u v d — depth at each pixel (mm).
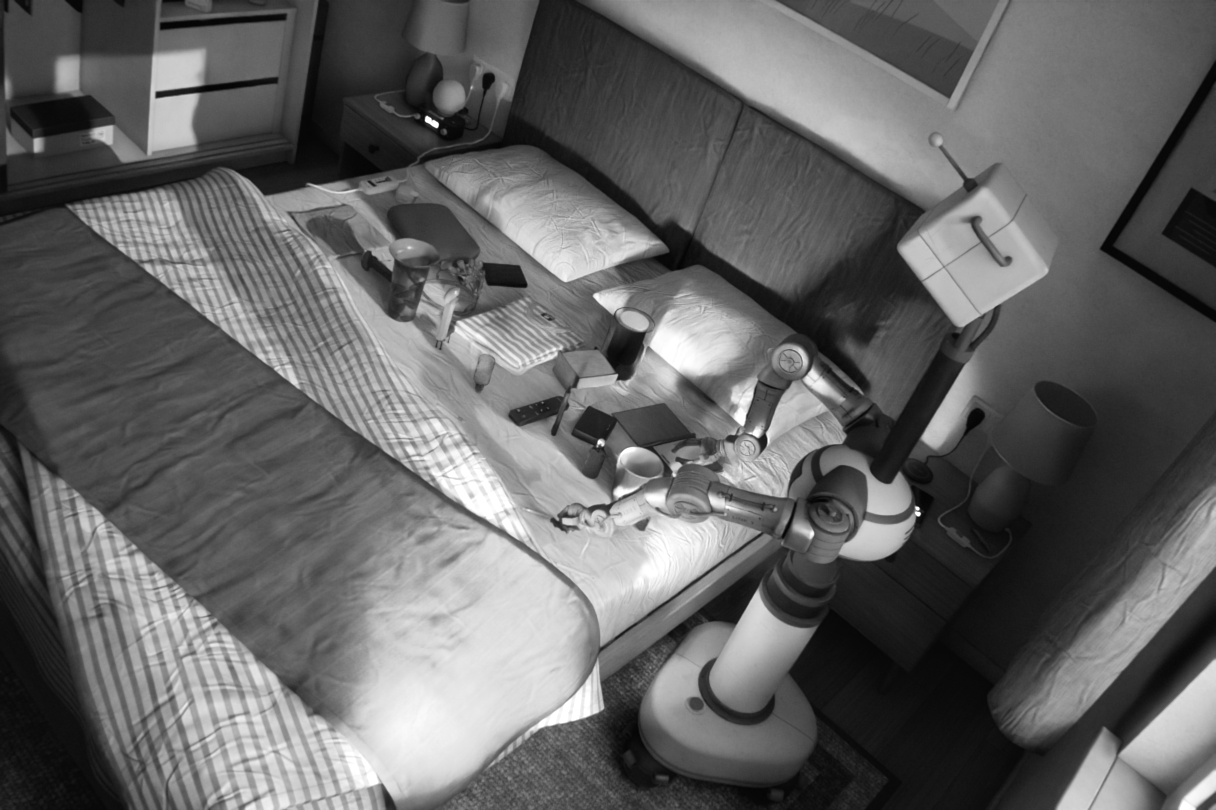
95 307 2168
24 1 3114
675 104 3058
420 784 1620
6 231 2258
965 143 2613
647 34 3140
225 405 2064
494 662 1786
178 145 3789
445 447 2161
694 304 2825
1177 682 1628
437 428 2202
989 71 2516
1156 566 1502
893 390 2882
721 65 3007
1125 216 2389
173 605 1672
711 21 2982
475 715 1711
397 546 1918
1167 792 1600
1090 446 2637
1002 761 2801
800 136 2846
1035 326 2640
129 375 2044
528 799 2294
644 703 2347
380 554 1892
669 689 2325
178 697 1537
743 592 3022
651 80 3087
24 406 1869
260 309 2355
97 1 3634
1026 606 2893
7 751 1996
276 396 2130
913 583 2640
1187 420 2456
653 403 2639
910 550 2617
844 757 2650
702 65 3048
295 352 2263
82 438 1877
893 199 2713
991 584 2946
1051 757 2347
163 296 2265
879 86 2716
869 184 2744
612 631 2194
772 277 3021
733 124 2972
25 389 1902
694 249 3182
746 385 2638
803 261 2937
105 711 1533
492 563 1948
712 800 2434
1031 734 1743
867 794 2578
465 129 3617
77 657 1578
